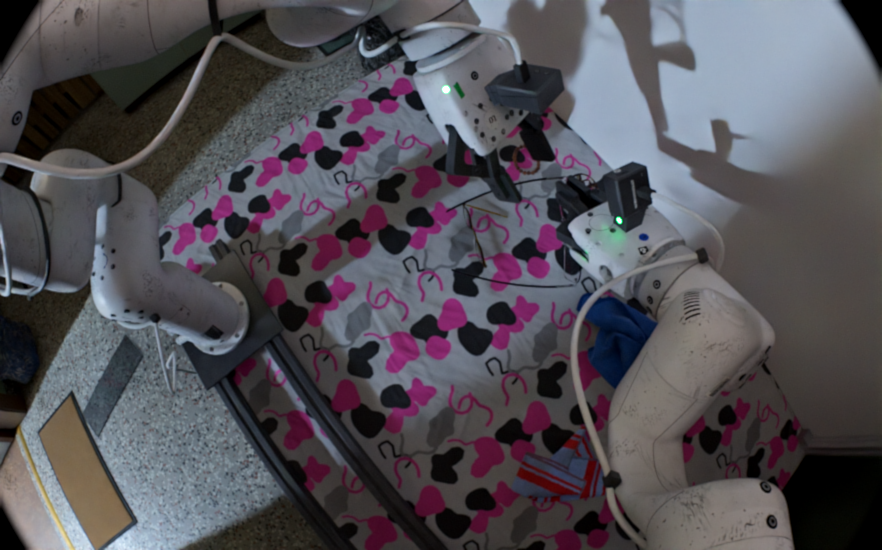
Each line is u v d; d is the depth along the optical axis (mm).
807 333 547
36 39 132
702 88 489
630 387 308
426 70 354
